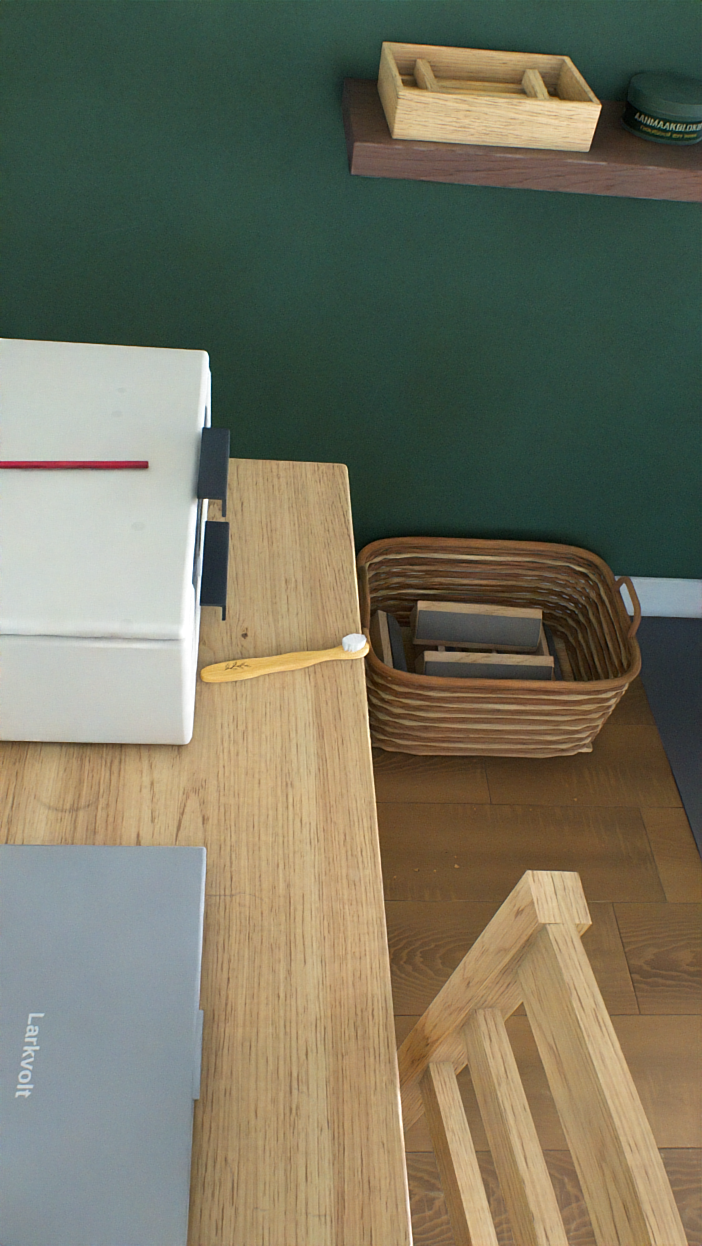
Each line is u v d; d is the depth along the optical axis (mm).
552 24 1259
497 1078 637
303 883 790
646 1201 476
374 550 1839
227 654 947
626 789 1797
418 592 1950
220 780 849
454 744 1780
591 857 1693
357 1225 630
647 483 1847
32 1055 658
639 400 1704
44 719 822
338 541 1073
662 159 1202
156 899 742
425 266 1502
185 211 1424
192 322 1559
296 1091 682
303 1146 658
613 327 1594
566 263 1507
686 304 1567
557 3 1241
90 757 853
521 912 595
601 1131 515
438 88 1179
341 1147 660
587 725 1760
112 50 1263
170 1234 596
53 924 721
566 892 587
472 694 1657
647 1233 468
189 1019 684
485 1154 1355
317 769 866
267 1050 699
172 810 824
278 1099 677
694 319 1588
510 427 1737
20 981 691
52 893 738
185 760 860
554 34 1268
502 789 1772
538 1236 578
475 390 1676
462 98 1137
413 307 1553
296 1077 688
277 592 1011
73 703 807
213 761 862
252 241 1462
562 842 1708
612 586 1815
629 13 1253
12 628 736
